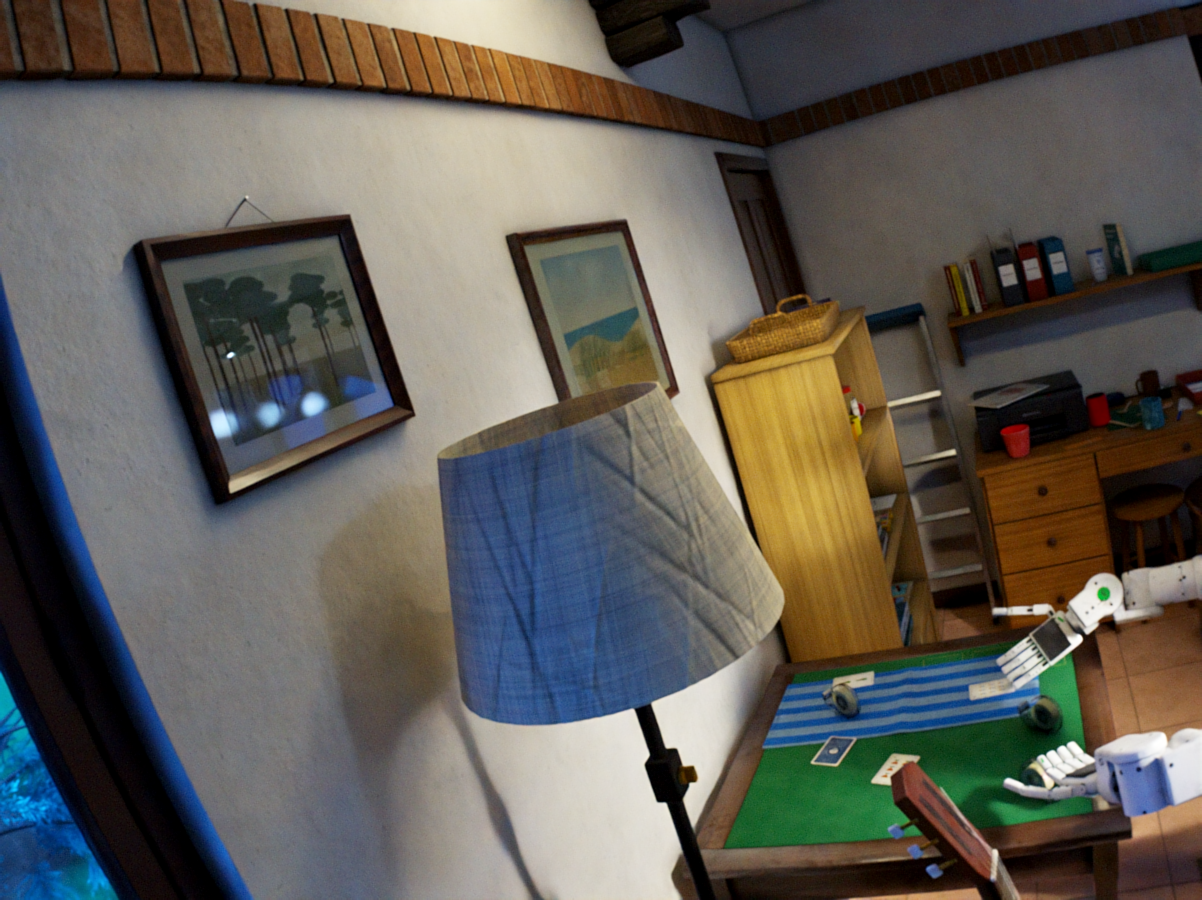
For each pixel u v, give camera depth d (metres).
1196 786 0.928
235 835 0.757
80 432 0.711
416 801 0.991
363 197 1.145
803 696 1.967
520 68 1.610
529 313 1.484
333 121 1.115
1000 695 1.664
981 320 3.130
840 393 2.062
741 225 2.839
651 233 2.095
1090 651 1.678
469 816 1.068
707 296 2.375
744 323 2.644
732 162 2.941
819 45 3.317
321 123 1.092
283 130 1.024
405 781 0.984
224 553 0.833
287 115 1.035
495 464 0.852
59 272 0.714
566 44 1.894
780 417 2.136
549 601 0.834
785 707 1.946
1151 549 3.295
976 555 3.631
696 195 2.504
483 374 1.321
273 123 1.009
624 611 0.826
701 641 0.837
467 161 1.405
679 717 1.672
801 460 2.144
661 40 2.072
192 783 0.732
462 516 0.886
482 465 0.860
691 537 0.863
